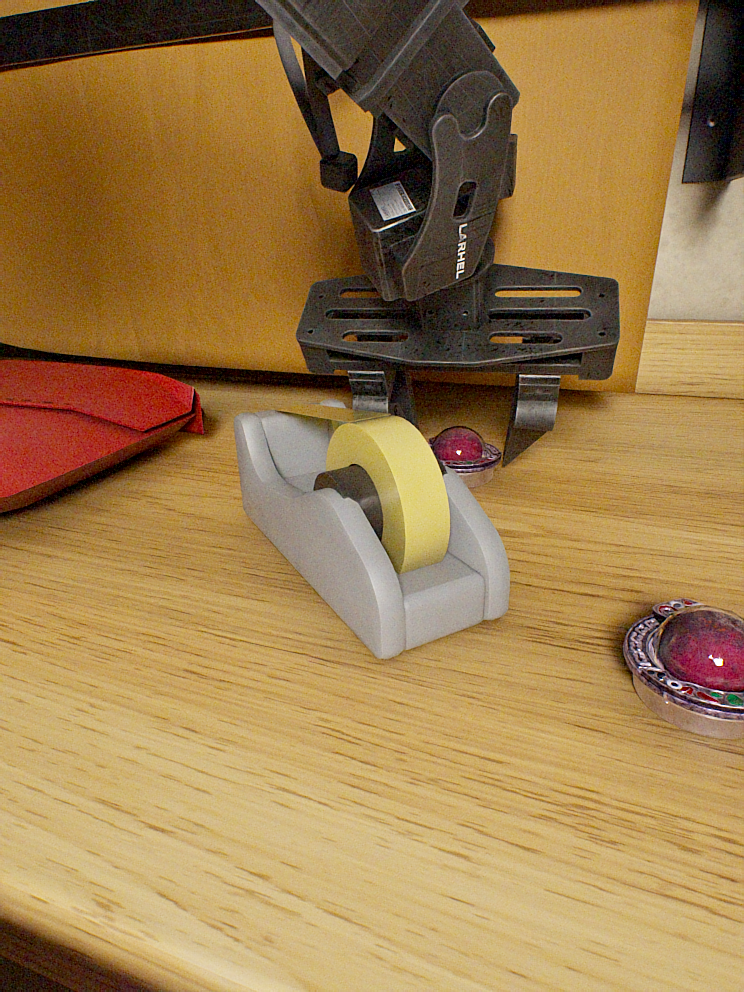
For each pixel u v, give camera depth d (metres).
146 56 0.428
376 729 0.199
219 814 0.172
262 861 0.159
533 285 0.309
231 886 0.153
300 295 0.470
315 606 0.263
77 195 0.512
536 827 0.166
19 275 0.576
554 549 0.301
